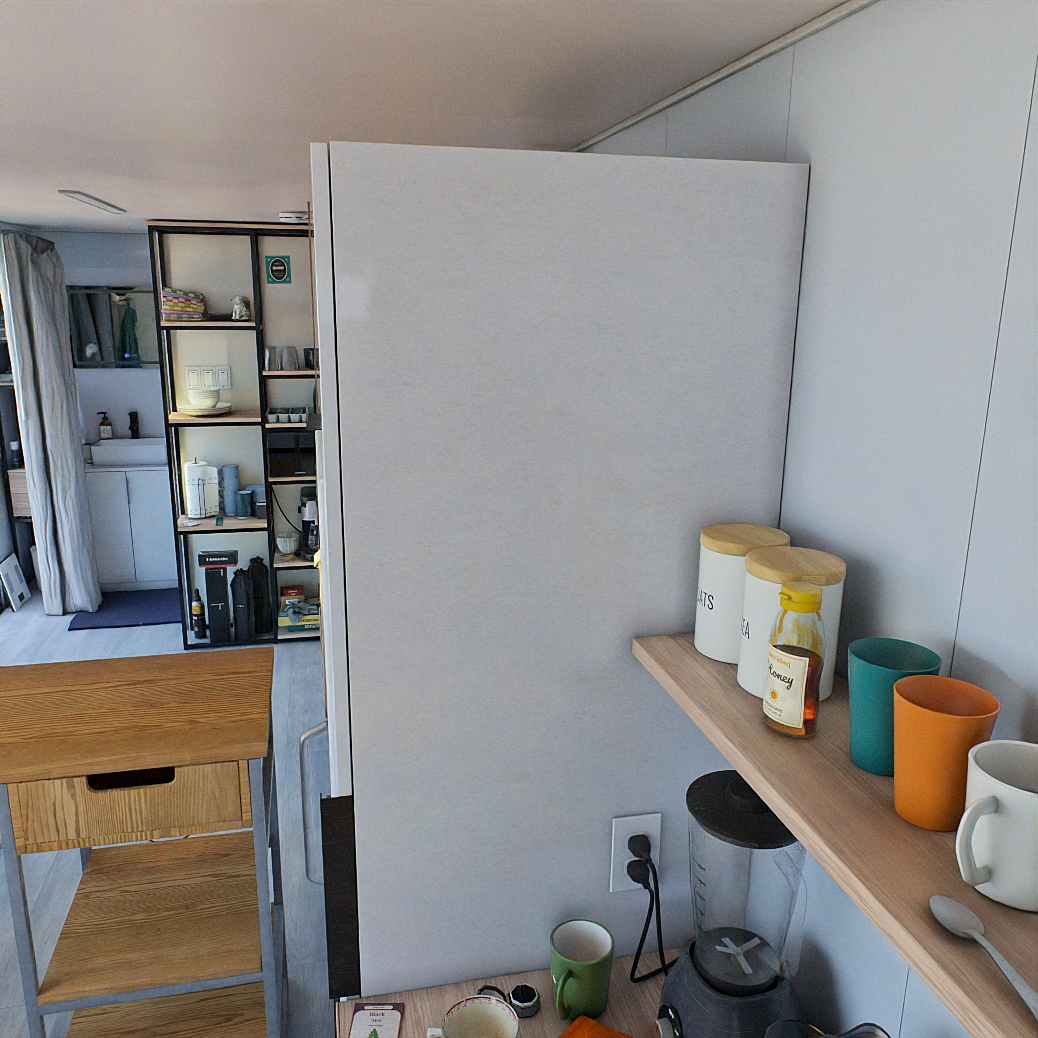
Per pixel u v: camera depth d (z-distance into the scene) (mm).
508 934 1230
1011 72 757
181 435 4719
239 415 4571
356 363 999
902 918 636
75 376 5601
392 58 1224
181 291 4358
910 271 895
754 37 1102
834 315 1028
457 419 1040
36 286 4747
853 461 1004
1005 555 787
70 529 5044
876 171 941
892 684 790
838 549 1040
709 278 1067
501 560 1095
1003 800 630
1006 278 773
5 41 1164
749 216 1059
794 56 1087
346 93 1447
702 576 1080
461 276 1002
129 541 5508
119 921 1994
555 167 996
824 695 973
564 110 1559
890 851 712
